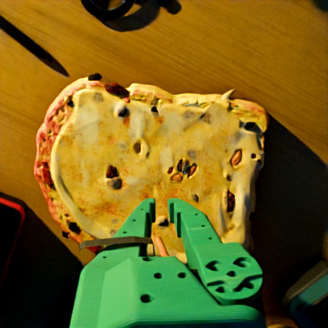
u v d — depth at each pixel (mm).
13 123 266
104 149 254
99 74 248
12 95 261
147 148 255
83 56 257
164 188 262
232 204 265
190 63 260
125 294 154
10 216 258
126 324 144
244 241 272
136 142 254
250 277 156
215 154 257
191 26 255
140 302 148
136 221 213
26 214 282
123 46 256
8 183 276
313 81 266
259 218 289
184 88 264
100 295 162
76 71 259
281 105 269
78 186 260
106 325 148
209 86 264
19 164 273
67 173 257
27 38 248
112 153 255
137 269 161
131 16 252
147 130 252
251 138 255
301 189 285
